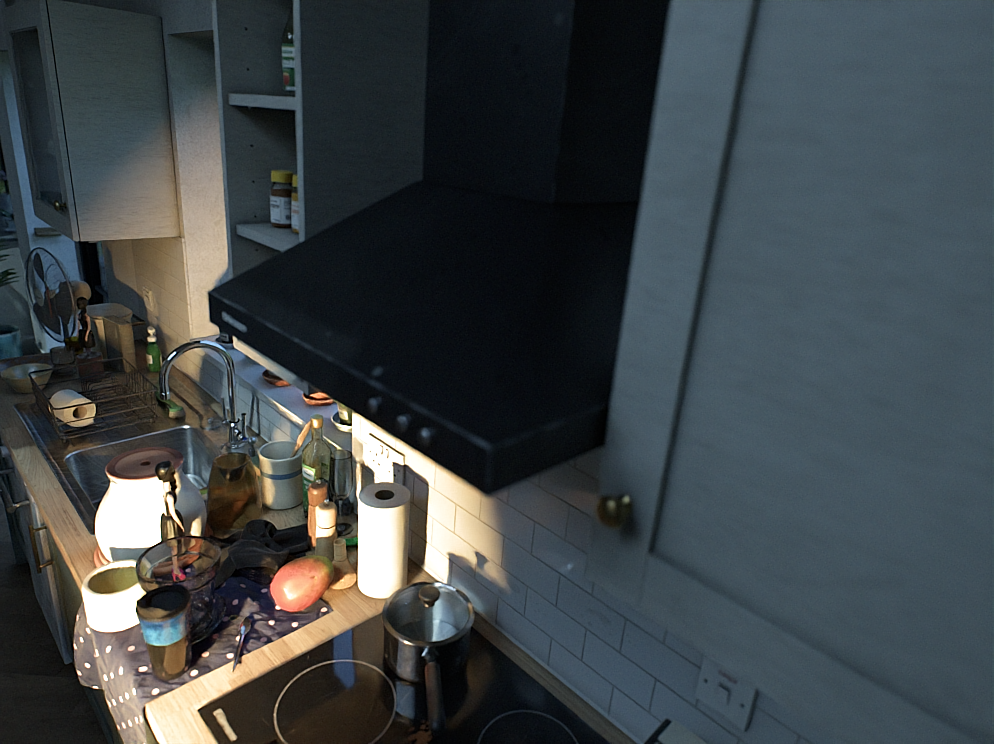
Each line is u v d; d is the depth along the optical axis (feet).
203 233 7.676
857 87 1.466
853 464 1.625
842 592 1.705
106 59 6.609
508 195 2.654
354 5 3.157
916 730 1.611
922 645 1.588
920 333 1.467
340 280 2.681
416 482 4.949
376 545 4.576
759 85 1.617
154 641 3.741
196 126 7.276
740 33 1.601
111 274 10.071
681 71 1.728
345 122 3.306
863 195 1.498
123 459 4.848
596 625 3.848
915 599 1.580
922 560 1.552
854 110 1.479
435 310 2.305
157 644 3.751
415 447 2.043
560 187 2.502
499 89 2.583
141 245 8.653
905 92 1.403
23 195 14.027
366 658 4.172
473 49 2.643
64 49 6.351
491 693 3.994
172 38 6.859
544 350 2.091
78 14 6.345
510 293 2.215
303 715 3.741
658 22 2.614
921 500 1.530
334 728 3.678
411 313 2.346
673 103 1.761
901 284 1.476
